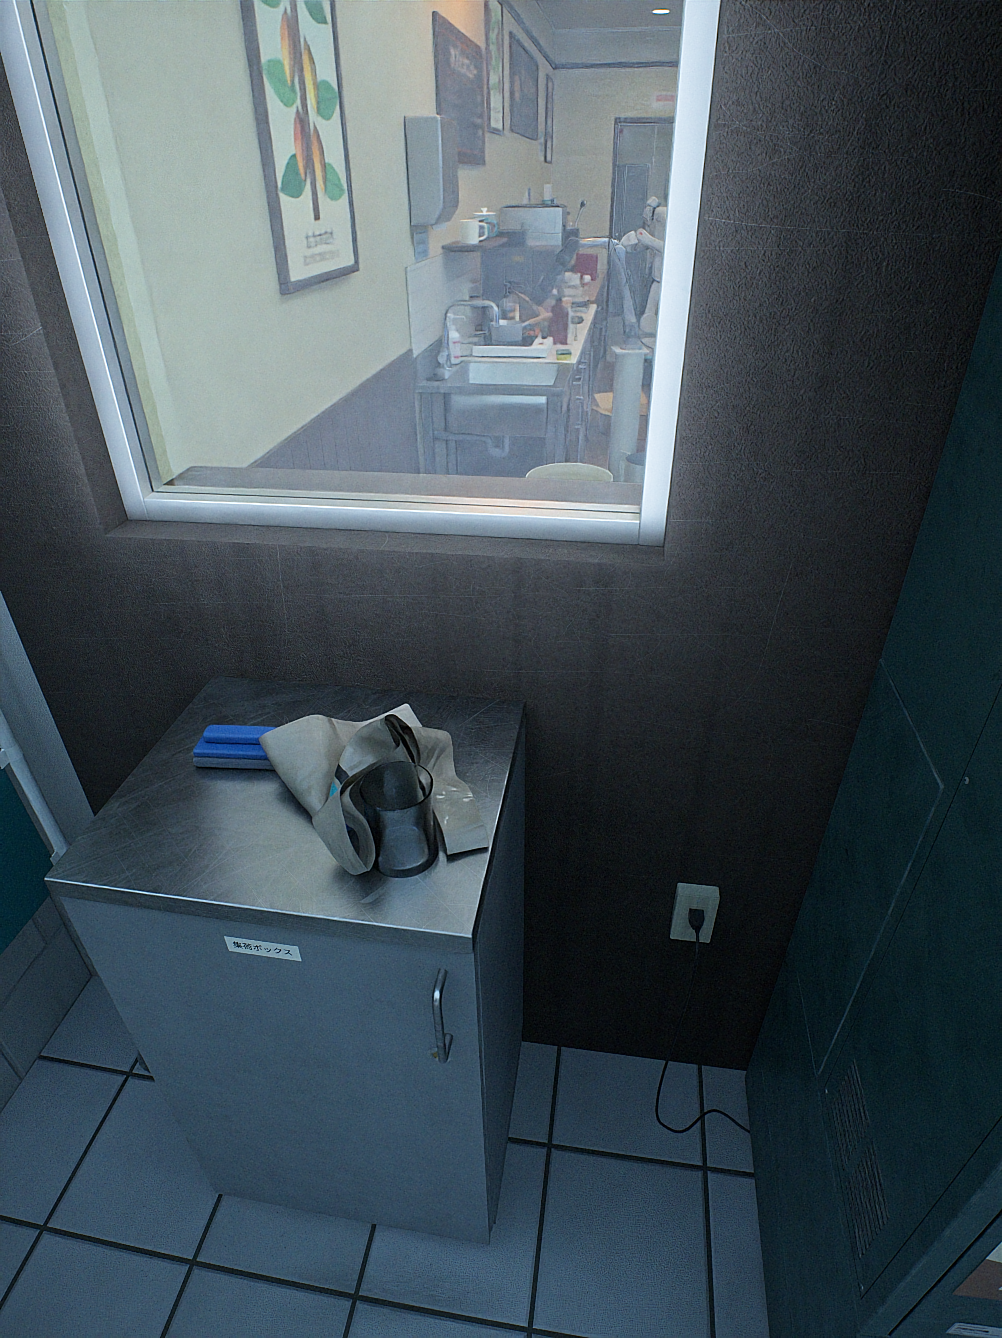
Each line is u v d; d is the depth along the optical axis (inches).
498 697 44.60
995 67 25.80
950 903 27.92
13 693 50.83
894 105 26.91
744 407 33.64
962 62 25.88
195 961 35.35
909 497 34.62
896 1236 29.48
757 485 35.46
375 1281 49.73
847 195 28.69
